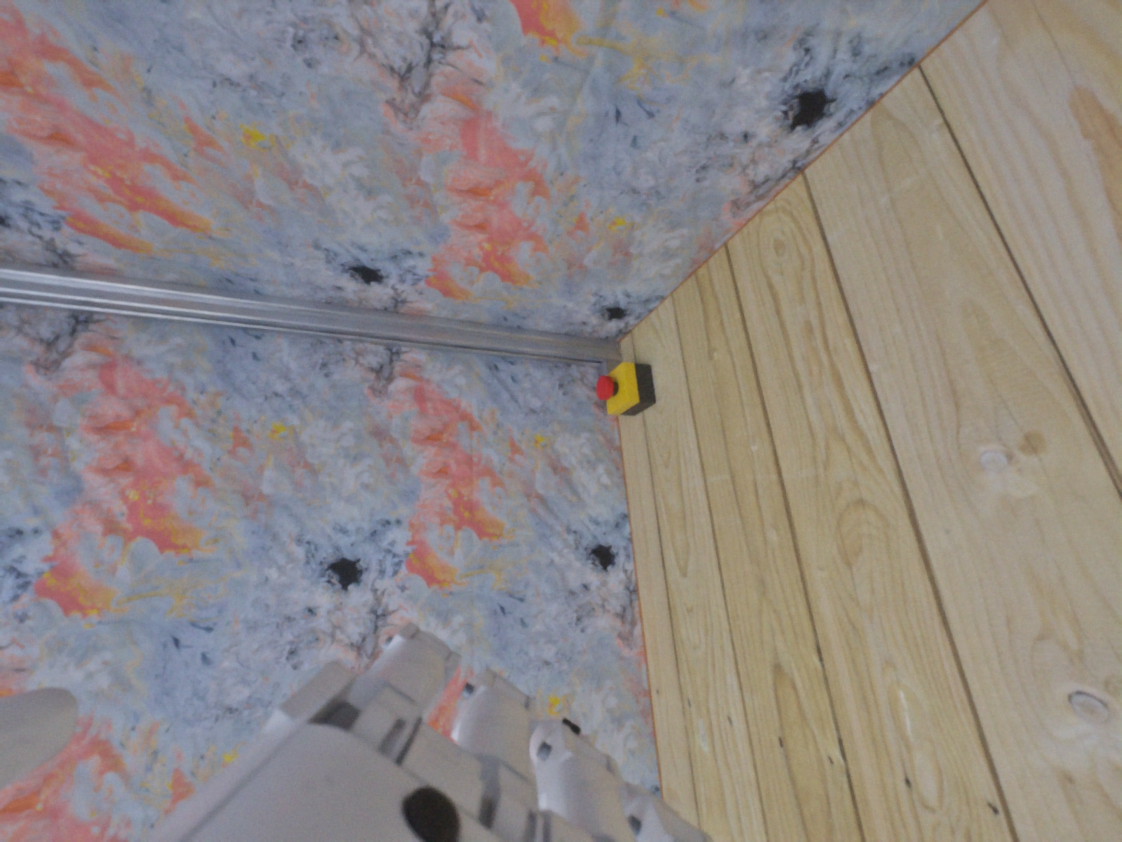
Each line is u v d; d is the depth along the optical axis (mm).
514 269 643
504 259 621
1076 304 305
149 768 488
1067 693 297
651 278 685
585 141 457
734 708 554
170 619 534
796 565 488
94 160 441
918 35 384
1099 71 303
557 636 686
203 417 614
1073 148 312
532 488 750
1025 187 334
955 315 369
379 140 441
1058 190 317
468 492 710
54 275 572
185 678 522
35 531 517
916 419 390
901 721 386
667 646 680
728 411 596
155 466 577
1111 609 282
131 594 529
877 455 418
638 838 88
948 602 361
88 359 589
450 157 464
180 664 524
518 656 657
